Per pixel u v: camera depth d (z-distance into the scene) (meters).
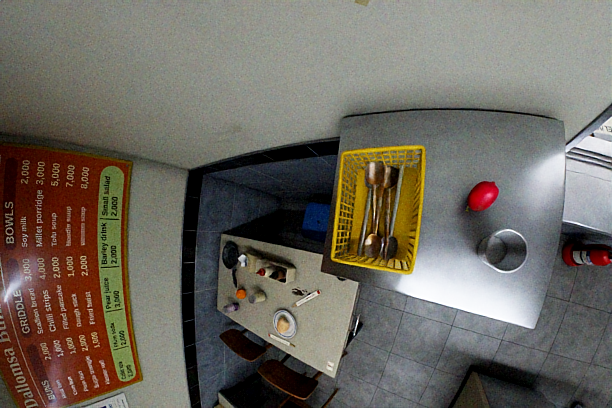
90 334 0.862
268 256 1.262
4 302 0.462
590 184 0.247
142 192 1.005
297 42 0.240
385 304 1.539
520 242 0.218
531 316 0.242
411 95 0.316
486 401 0.778
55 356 0.686
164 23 0.181
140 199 1.006
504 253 0.269
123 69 0.266
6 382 0.431
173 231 1.237
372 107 0.393
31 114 0.301
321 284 1.049
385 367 1.551
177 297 1.360
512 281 0.264
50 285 0.662
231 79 0.348
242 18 0.193
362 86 0.329
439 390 1.279
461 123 0.287
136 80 0.312
